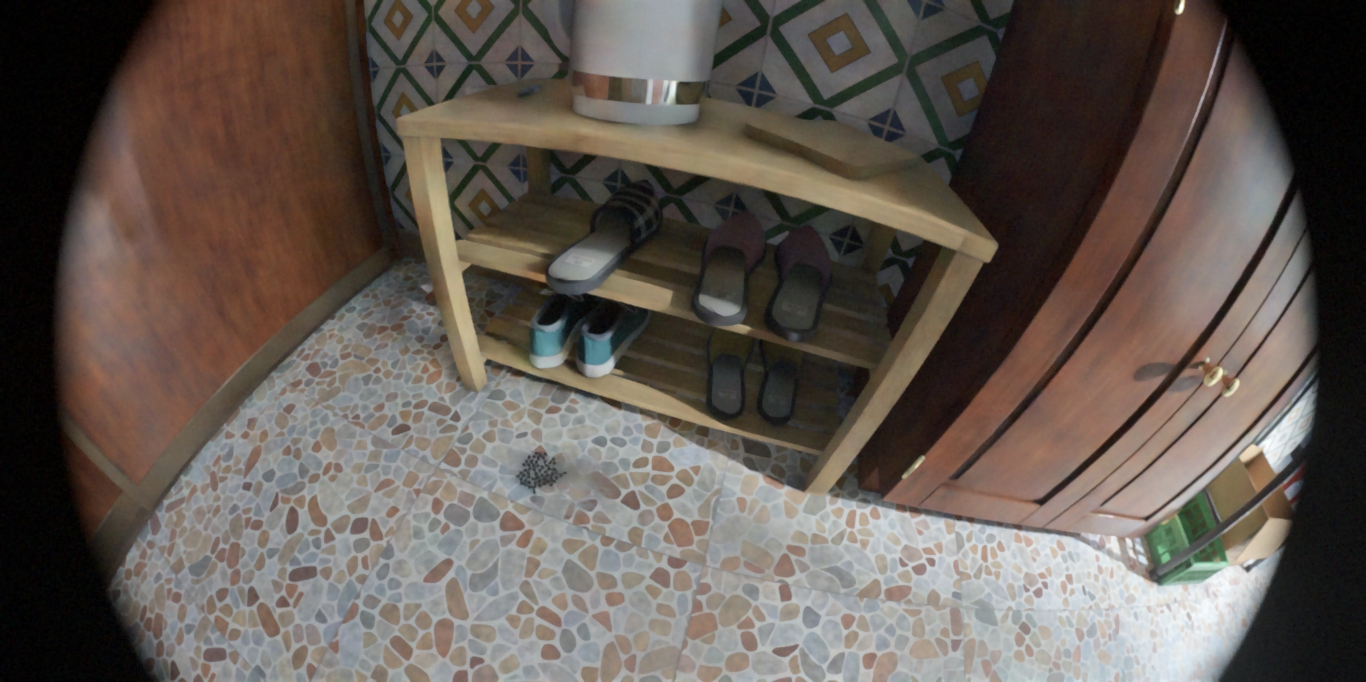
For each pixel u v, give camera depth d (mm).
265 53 374
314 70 488
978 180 445
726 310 466
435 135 365
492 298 847
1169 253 219
